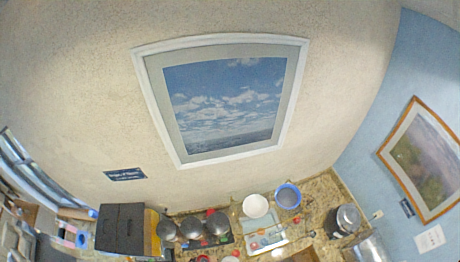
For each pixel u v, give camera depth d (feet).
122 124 1.475
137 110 1.428
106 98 1.210
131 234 1.845
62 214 2.871
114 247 1.551
